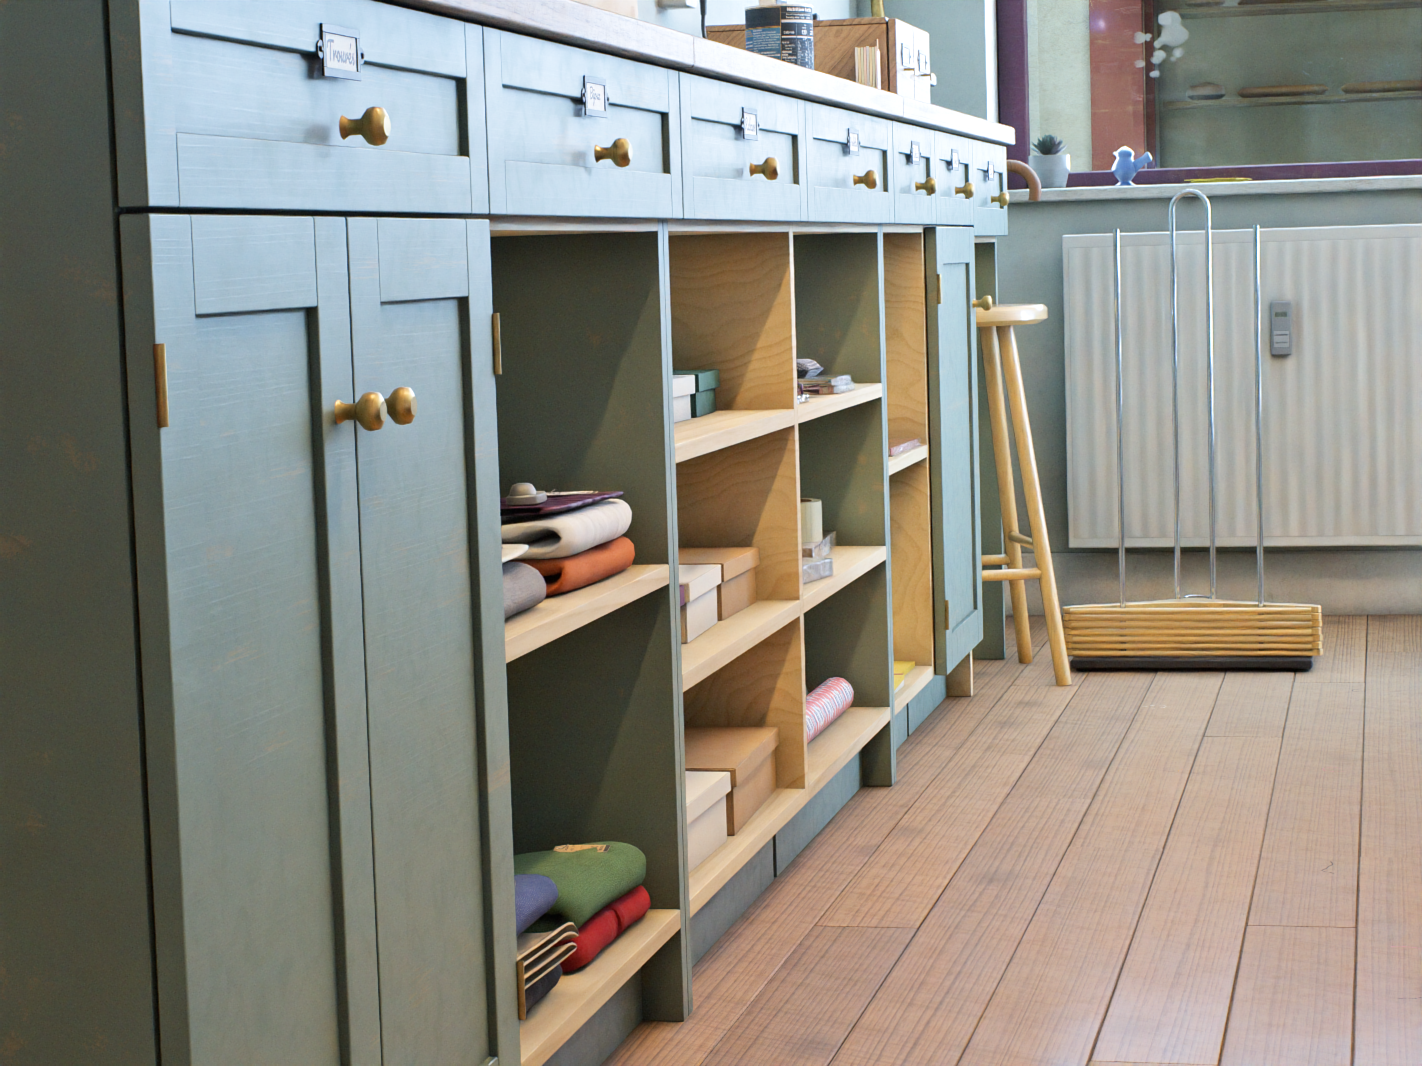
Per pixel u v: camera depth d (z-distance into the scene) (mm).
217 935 1591
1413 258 5326
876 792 3855
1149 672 4850
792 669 3299
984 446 5026
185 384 1555
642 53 2473
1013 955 2947
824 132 3355
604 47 2369
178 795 1542
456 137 2039
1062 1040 2624
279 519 1705
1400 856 3358
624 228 2541
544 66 2231
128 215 1515
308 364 1753
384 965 1855
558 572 2449
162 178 1528
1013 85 5731
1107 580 5604
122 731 1542
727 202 2853
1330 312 5374
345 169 1800
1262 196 5482
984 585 5050
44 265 1526
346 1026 1793
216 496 1613
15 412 1538
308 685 1748
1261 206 5484
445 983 1997
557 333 2690
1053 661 4737
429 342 1977
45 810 1557
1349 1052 2557
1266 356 5404
